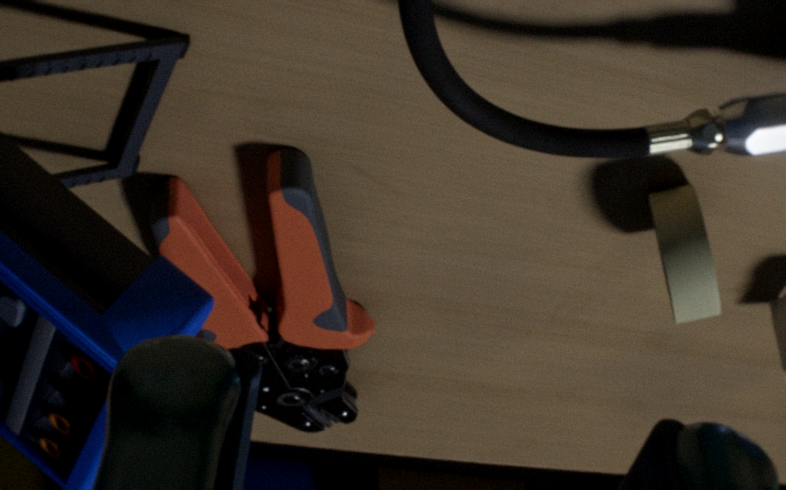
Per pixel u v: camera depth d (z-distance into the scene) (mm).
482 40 390
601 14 382
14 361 331
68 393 326
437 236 490
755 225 498
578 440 687
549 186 464
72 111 407
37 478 889
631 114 428
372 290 524
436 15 379
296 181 424
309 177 431
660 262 519
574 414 654
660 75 410
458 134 433
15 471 891
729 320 571
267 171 431
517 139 355
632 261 517
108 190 449
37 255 306
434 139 435
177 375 98
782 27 390
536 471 2301
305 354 533
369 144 435
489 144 439
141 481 90
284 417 595
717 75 411
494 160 448
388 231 485
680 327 574
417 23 305
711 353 601
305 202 429
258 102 411
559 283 529
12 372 336
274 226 442
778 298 556
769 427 696
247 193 456
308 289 482
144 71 392
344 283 518
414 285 523
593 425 670
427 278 518
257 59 392
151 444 93
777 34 393
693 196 445
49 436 350
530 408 643
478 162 448
